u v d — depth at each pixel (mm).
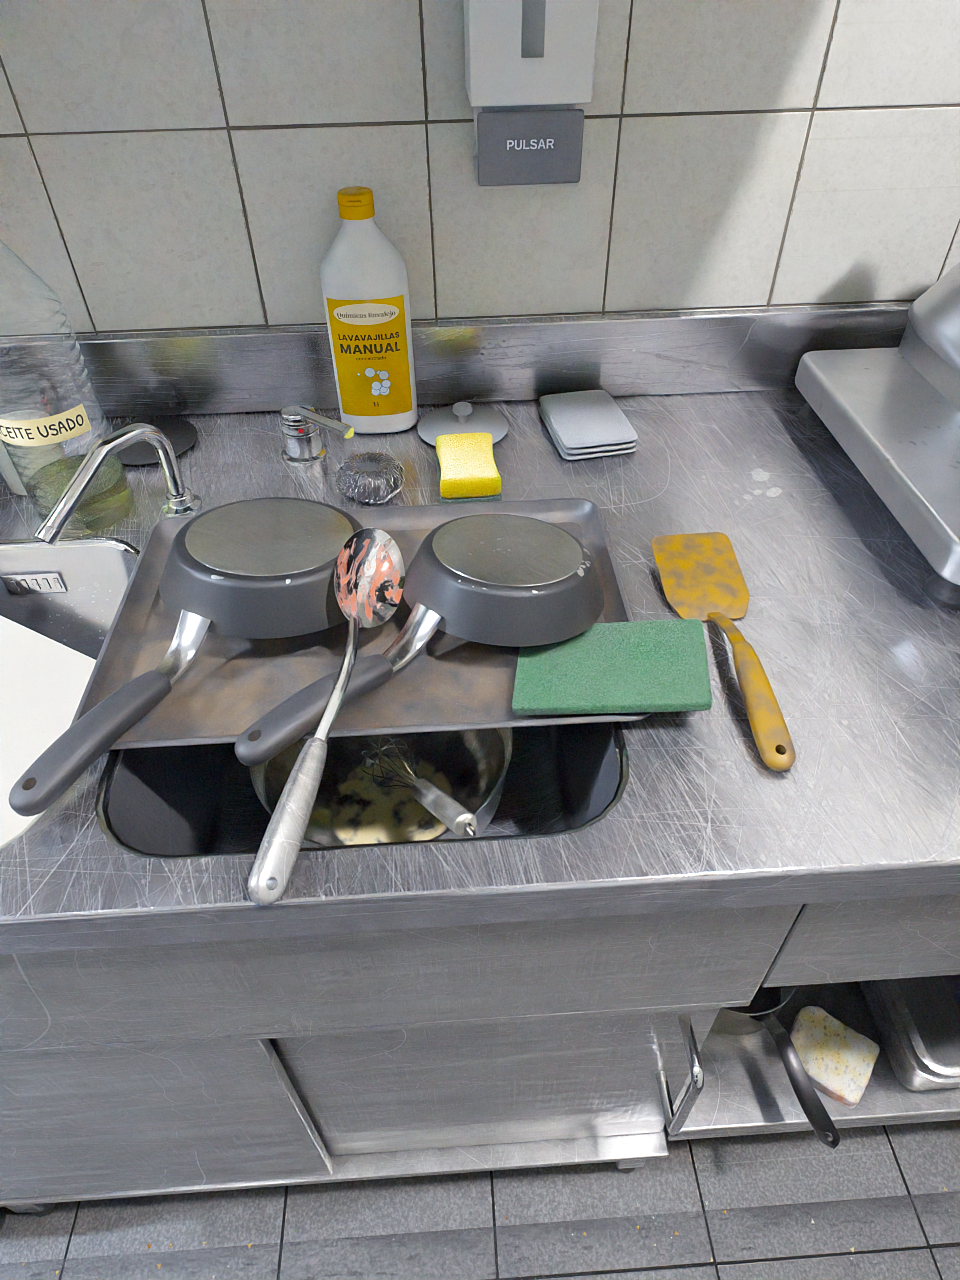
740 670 629
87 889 527
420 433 942
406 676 662
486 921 549
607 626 668
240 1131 876
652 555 777
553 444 931
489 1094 907
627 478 876
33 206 843
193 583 652
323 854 544
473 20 674
